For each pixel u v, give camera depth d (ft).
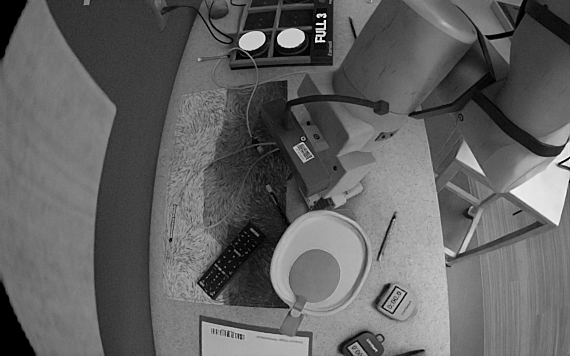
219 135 2.234
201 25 2.703
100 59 1.313
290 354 1.685
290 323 1.165
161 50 2.140
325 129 1.116
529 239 4.860
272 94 2.363
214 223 1.995
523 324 4.272
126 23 1.528
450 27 0.772
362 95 1.029
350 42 2.574
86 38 1.110
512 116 0.823
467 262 4.747
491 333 4.263
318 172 1.140
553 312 4.293
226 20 2.712
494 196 3.951
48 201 0.185
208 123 2.272
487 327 4.311
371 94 1.010
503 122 0.856
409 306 1.760
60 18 0.779
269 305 1.807
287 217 2.024
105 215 1.430
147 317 1.684
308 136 1.212
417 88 0.965
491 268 4.696
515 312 4.374
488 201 4.155
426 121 5.686
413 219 2.025
